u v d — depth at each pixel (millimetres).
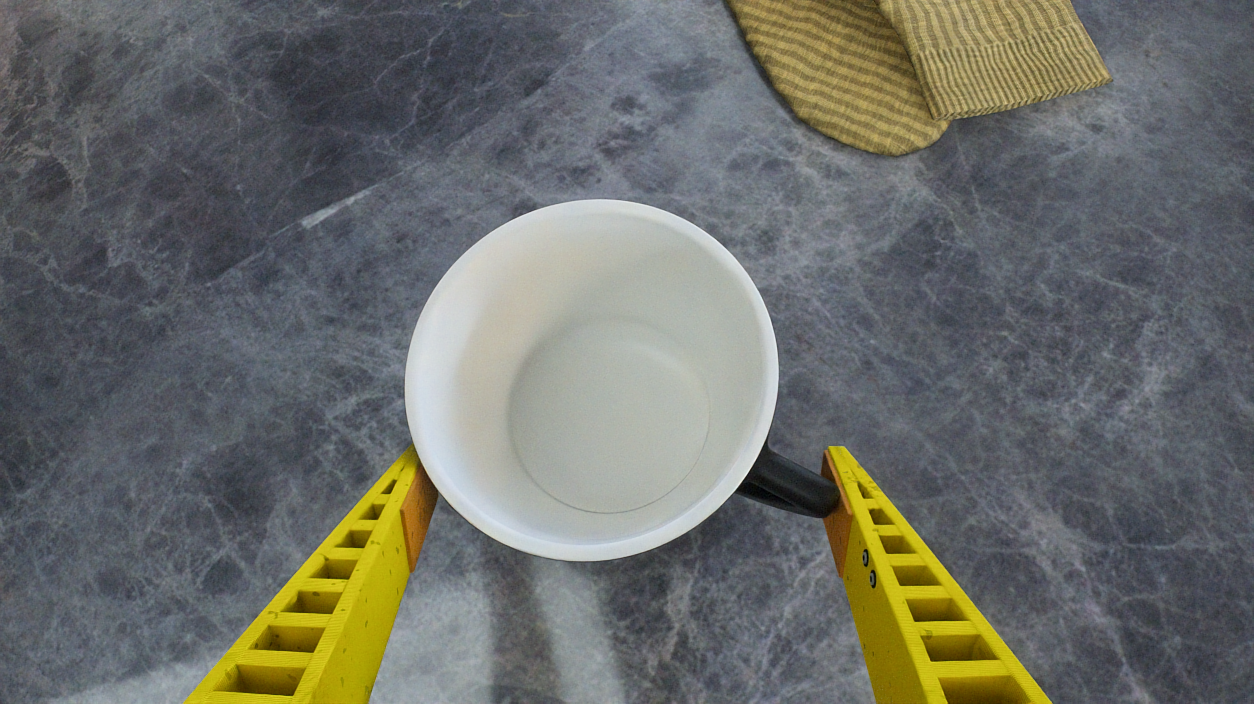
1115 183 255
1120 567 220
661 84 286
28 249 299
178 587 251
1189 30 269
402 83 300
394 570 178
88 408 274
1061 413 236
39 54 330
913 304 251
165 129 308
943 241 256
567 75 292
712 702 223
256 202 291
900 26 268
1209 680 208
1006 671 134
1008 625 220
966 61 266
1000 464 233
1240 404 229
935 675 134
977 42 270
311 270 280
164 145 305
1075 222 253
